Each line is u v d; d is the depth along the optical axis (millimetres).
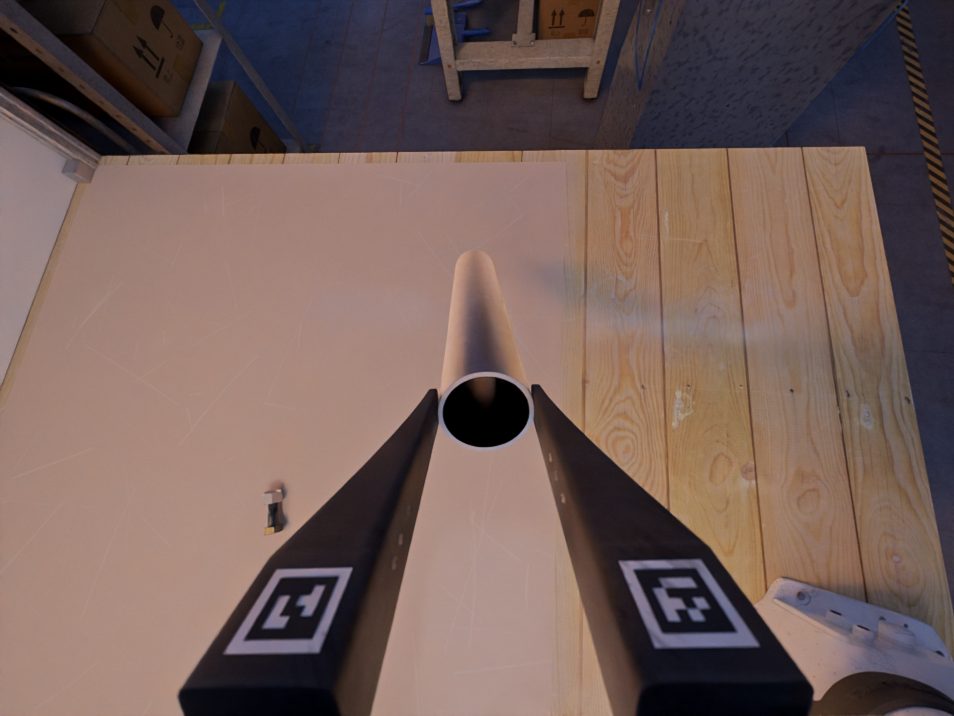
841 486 425
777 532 421
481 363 146
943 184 1337
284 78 1804
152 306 581
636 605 56
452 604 438
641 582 60
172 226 614
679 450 452
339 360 526
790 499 427
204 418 527
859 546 409
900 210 1332
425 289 538
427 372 508
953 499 1110
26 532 515
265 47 1868
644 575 61
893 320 461
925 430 1160
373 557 69
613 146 1243
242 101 1295
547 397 139
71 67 765
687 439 454
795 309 477
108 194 645
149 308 581
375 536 73
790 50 835
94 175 659
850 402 444
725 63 860
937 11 1508
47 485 528
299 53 1833
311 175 608
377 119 1683
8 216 574
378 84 1731
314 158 617
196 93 1081
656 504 78
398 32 1796
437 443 484
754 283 490
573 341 498
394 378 511
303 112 1740
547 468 118
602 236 529
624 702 53
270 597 61
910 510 412
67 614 483
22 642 480
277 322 551
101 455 530
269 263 577
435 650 428
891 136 1402
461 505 463
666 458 451
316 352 533
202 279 583
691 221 520
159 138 955
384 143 1647
